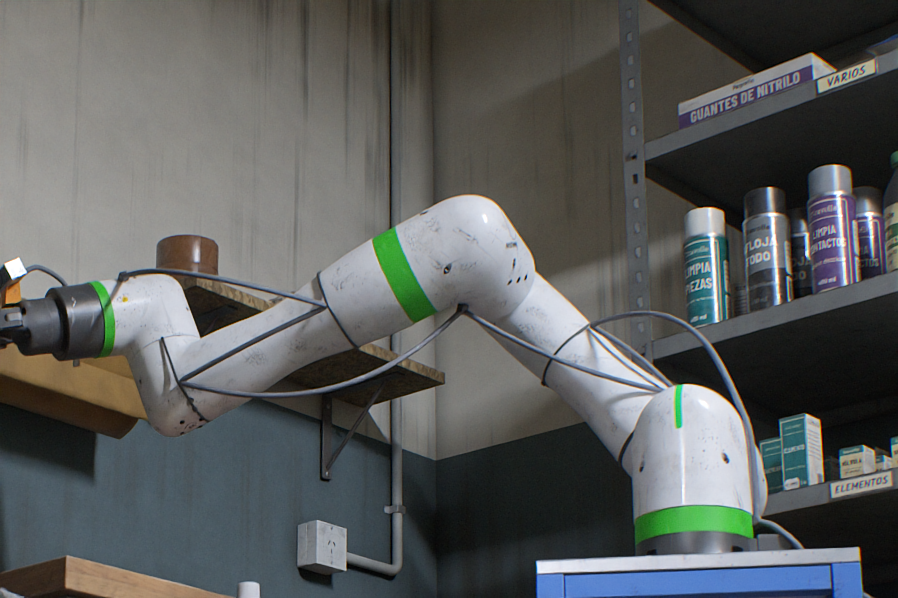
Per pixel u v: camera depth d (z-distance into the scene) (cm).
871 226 273.1
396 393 347.3
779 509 260.3
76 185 315.0
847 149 289.9
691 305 280.6
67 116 316.3
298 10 364.1
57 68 316.6
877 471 250.8
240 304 308.2
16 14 312.2
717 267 280.3
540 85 369.0
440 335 375.2
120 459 311.1
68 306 253.0
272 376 251.7
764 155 292.5
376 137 374.3
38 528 296.3
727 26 316.5
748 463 222.4
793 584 198.4
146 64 331.9
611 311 345.7
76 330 253.2
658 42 350.1
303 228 353.9
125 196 322.5
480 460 361.3
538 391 354.4
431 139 387.1
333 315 245.1
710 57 340.8
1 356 277.5
